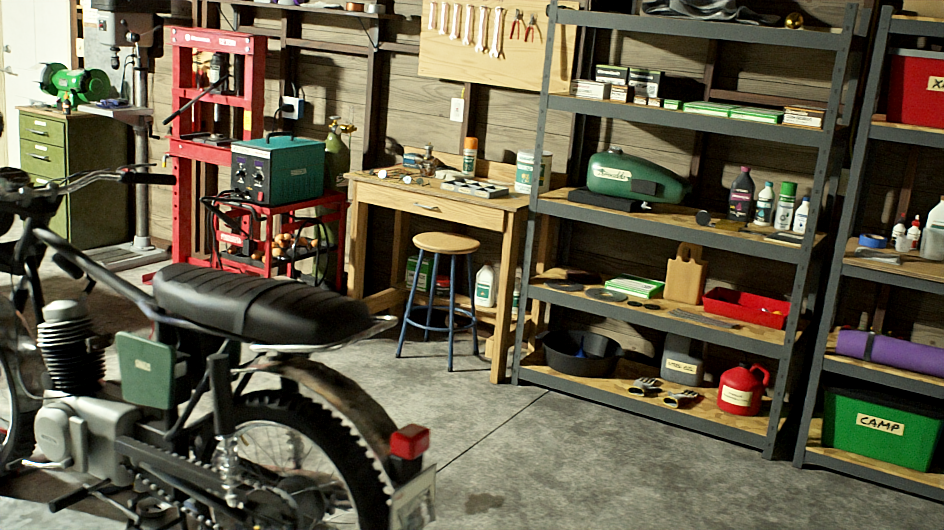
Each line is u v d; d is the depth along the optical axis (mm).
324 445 2067
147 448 2260
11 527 2596
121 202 6031
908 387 3502
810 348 4195
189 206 5450
